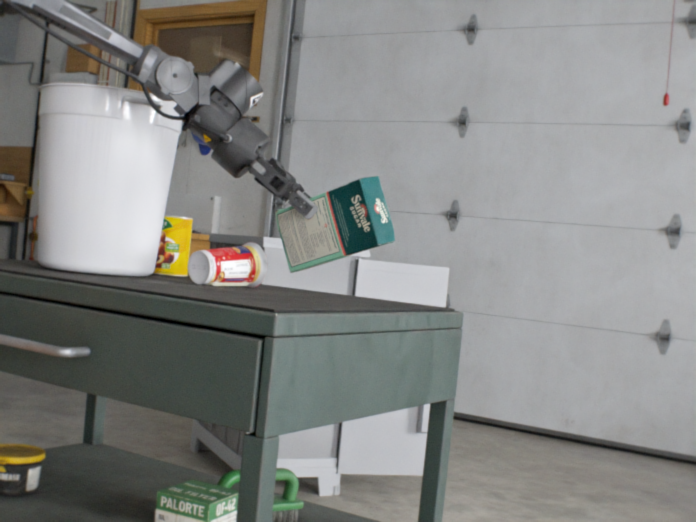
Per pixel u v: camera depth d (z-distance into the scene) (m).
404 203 5.218
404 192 5.221
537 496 3.445
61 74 6.744
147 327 1.053
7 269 1.227
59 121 1.294
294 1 5.707
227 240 3.416
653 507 3.426
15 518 1.266
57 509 1.330
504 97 4.921
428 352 1.291
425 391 1.295
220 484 1.327
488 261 4.932
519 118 4.870
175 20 6.315
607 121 4.616
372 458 3.215
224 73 1.230
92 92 1.277
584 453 4.376
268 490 0.978
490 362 4.901
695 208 4.368
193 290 1.175
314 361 1.034
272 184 1.218
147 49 1.186
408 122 5.226
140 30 6.440
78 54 6.639
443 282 3.267
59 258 1.306
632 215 4.530
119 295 1.085
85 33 1.157
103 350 1.090
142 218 1.333
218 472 3.346
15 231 6.992
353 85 5.434
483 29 5.003
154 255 1.382
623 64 4.583
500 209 4.906
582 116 4.687
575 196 4.690
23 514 1.288
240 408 0.977
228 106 1.232
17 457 1.359
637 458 4.366
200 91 1.211
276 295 1.255
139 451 3.541
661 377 4.422
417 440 3.262
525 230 4.826
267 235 5.676
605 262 4.593
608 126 4.612
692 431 4.331
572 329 4.671
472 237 4.987
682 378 4.369
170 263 1.519
